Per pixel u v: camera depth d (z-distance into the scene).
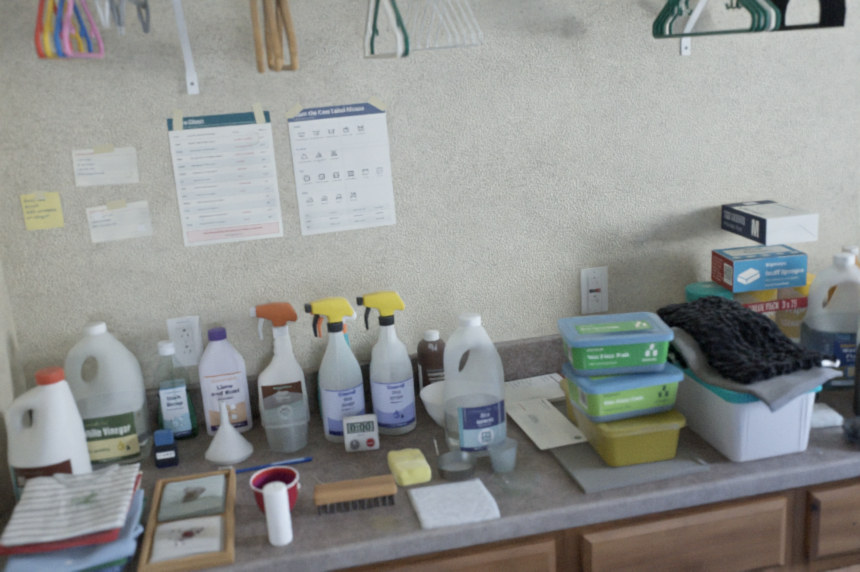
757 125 2.095
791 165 2.140
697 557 1.586
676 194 2.094
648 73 2.006
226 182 1.865
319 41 1.837
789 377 1.603
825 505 1.619
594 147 2.022
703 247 2.143
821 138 2.139
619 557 1.550
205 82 1.809
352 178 1.919
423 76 1.900
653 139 2.048
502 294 2.061
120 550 1.358
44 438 1.578
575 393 1.665
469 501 1.543
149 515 1.537
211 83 1.812
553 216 2.041
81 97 1.766
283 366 1.889
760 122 2.095
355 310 1.995
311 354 1.998
